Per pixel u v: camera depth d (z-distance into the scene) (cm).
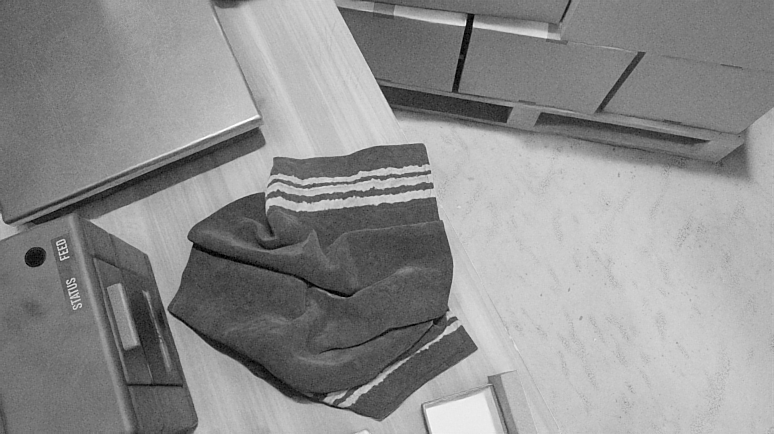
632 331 151.1
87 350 45.0
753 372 148.0
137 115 63.7
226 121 63.6
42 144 62.5
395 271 63.4
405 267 63.4
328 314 60.2
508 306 152.8
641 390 146.3
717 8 110.4
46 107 63.9
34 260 47.1
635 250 158.2
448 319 62.1
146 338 53.1
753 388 146.8
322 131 69.5
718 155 162.8
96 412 43.5
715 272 156.5
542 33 128.4
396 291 59.1
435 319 61.1
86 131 63.0
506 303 153.0
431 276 61.6
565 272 155.9
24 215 60.1
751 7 108.5
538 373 147.3
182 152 62.8
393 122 70.1
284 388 60.0
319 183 65.8
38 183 61.0
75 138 62.7
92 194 62.1
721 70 129.6
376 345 57.5
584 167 165.9
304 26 74.3
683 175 165.6
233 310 60.1
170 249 64.6
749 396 146.1
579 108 153.7
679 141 166.6
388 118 70.2
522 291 154.1
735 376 147.7
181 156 63.4
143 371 49.4
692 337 150.7
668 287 155.0
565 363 148.2
